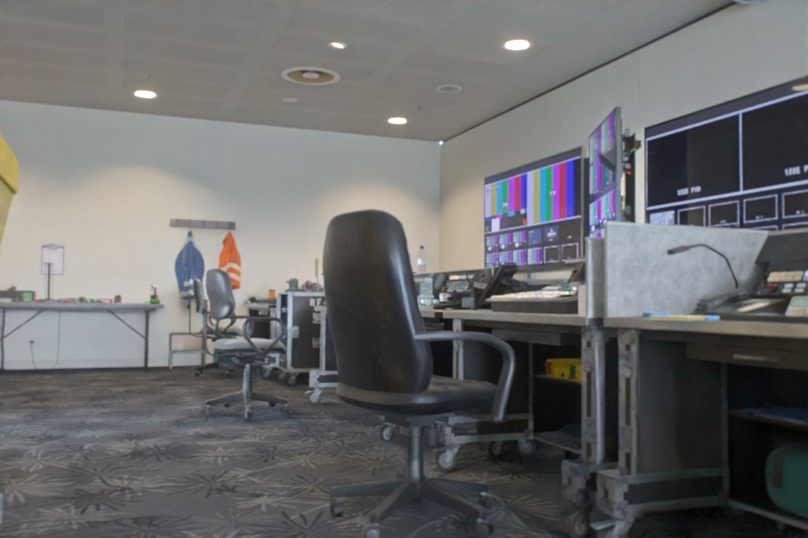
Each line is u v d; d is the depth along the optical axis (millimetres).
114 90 7886
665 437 2403
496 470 3516
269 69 7109
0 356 8229
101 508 2805
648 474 2360
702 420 2459
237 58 6796
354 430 4562
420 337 2415
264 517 2712
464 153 9520
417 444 2703
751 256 2655
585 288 2626
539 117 7840
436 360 4280
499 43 6325
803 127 2888
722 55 5473
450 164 9913
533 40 6244
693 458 2440
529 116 8032
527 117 8071
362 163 9838
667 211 3590
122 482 3205
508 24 5897
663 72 6064
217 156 9161
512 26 5934
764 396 2644
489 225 5410
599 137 4001
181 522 2640
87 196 8610
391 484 2715
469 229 9327
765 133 3057
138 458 3691
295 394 6282
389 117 8907
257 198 9320
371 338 2530
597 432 2511
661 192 3633
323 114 8800
